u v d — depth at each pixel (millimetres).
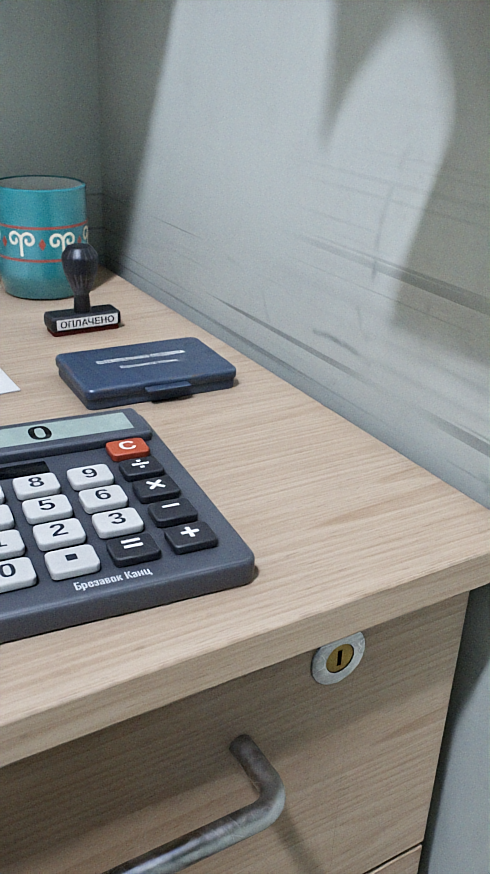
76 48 801
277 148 585
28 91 794
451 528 434
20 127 803
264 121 593
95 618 353
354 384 562
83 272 652
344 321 558
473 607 503
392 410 533
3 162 808
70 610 346
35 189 775
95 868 393
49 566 357
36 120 808
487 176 431
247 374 612
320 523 433
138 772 382
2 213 720
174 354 600
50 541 373
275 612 366
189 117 683
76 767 361
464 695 526
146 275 815
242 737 408
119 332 682
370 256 522
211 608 366
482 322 453
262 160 604
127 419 487
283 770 438
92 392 537
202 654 342
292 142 569
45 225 718
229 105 628
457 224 455
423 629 453
